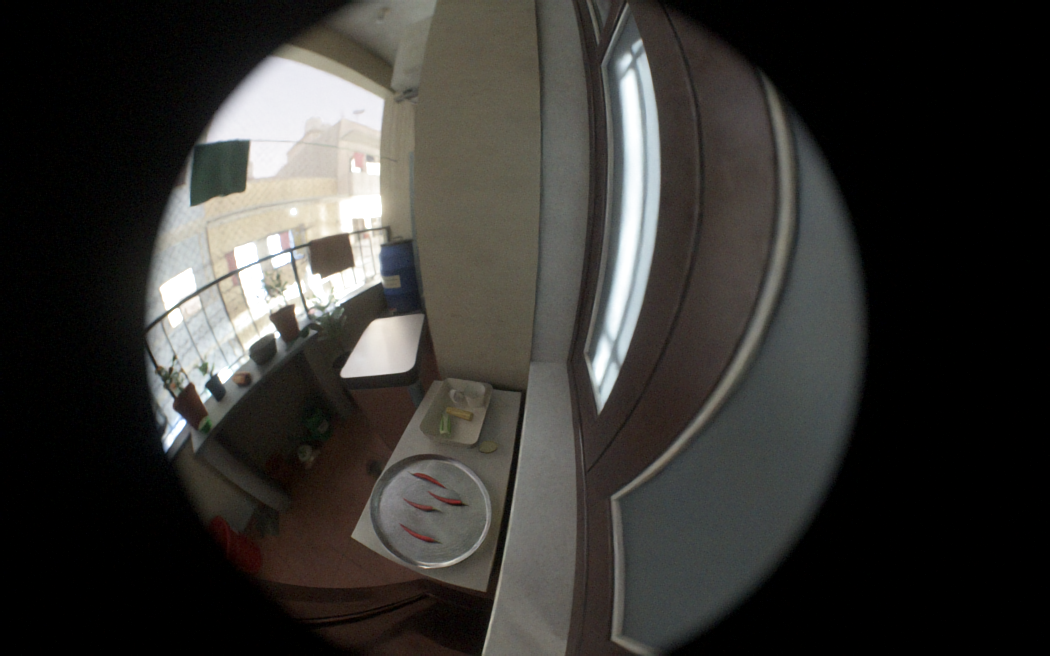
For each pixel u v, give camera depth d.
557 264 0.441
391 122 1.057
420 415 0.500
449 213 0.397
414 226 1.284
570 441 0.352
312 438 0.730
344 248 1.146
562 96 0.234
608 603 0.051
